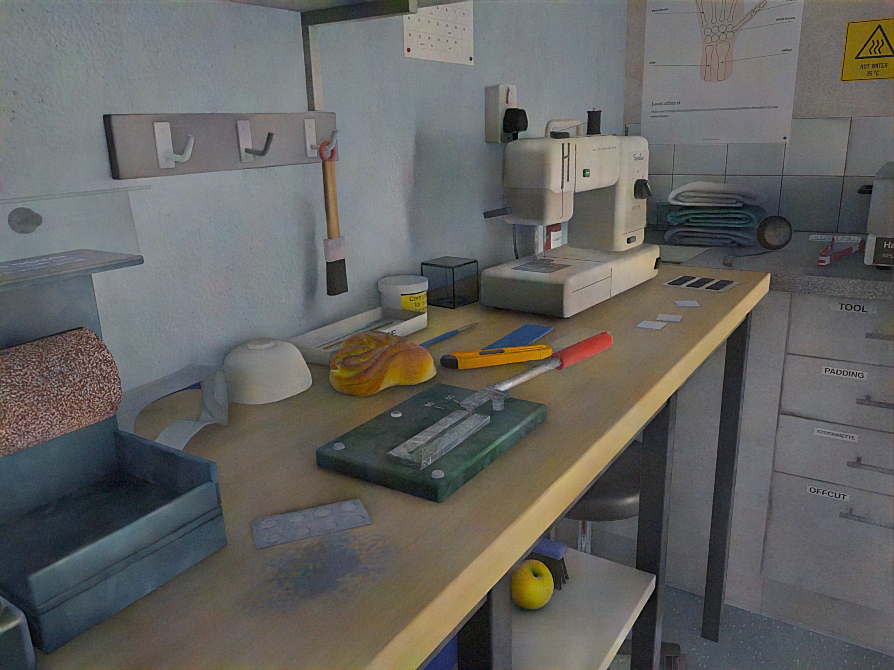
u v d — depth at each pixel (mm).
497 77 1563
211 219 983
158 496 590
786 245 1732
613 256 1348
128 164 850
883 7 1795
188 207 949
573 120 1335
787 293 1551
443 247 1474
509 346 1068
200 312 988
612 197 1372
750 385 1644
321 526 604
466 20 1430
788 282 1507
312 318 1177
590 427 784
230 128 967
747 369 1639
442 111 1407
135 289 901
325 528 601
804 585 1694
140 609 508
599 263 1287
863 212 1929
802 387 1583
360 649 462
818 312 1526
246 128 985
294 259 1125
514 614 1075
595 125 1379
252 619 494
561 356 852
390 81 1262
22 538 535
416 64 1318
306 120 1077
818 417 1580
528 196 1188
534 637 1026
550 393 886
